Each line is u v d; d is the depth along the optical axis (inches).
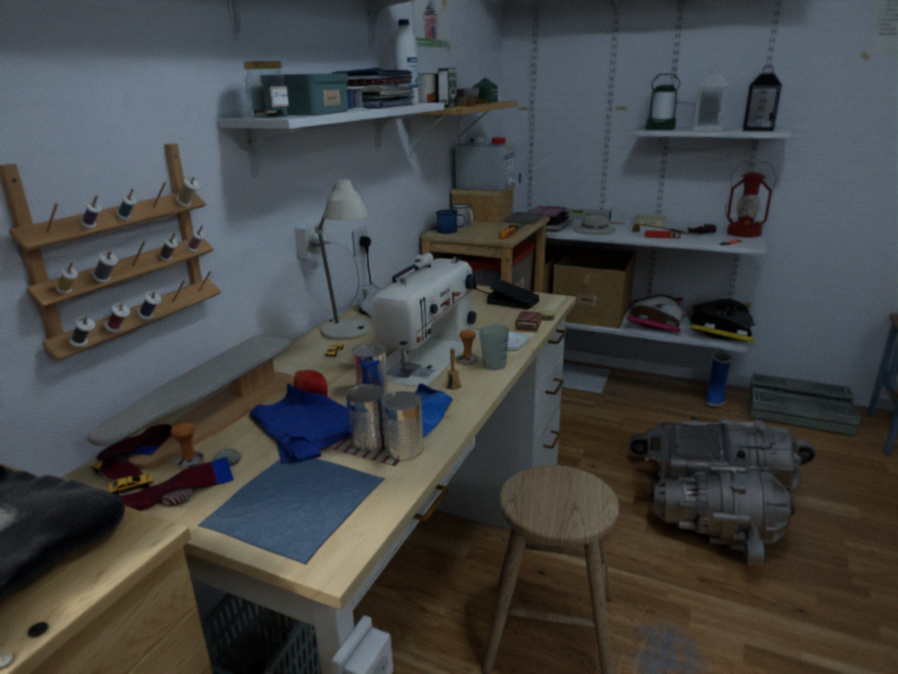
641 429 105.47
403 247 90.87
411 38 74.35
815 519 83.44
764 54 98.74
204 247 54.10
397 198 87.18
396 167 85.70
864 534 80.55
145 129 48.97
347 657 37.48
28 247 40.17
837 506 85.81
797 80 98.19
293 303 69.18
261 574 36.97
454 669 63.49
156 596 35.01
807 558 76.82
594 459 97.56
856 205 100.95
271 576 36.62
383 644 38.47
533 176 121.00
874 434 102.45
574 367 126.64
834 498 87.42
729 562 76.48
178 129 51.82
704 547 78.99
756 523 73.65
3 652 27.90
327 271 68.78
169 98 50.58
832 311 108.00
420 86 83.44
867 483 90.41
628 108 109.77
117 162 47.17
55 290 42.80
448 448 48.33
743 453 79.42
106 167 46.41
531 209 123.20
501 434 77.14
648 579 74.20
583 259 120.88
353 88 63.24
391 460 46.88
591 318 110.87
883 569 74.86
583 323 111.81
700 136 97.75
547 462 84.50
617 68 108.19
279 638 63.20
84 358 46.99
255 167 60.36
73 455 47.30
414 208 92.27
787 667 62.87
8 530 33.25
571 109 113.78
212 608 64.13
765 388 112.98
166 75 50.02
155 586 34.84
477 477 81.21
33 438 44.26
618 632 67.26
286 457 47.39
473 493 82.48
